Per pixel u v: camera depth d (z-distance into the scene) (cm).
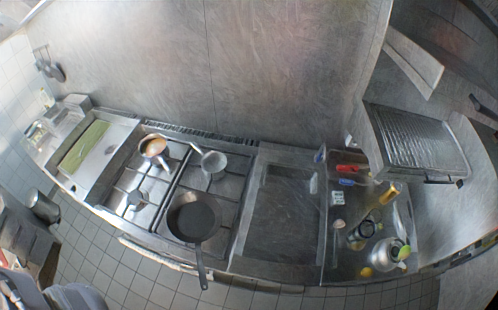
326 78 74.5
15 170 101.9
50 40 95.9
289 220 77.6
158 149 104.2
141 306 91.8
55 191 160.9
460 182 35.3
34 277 60.3
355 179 90.9
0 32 58.9
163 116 119.5
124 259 123.4
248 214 81.4
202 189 97.4
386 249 53.1
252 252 67.5
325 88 77.8
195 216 80.2
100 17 76.9
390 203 76.3
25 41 98.0
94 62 101.4
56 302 41.0
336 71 71.0
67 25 83.5
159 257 81.5
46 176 149.0
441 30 35.1
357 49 61.7
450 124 53.1
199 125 116.0
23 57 101.6
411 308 56.4
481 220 18.5
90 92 125.6
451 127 52.1
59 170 95.0
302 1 56.4
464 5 25.0
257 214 80.8
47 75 122.5
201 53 81.8
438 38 37.6
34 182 128.8
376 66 56.0
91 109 131.6
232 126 109.2
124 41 85.6
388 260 49.0
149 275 116.2
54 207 137.3
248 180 101.4
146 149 104.0
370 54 59.4
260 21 65.9
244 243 71.0
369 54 60.4
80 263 107.4
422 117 60.2
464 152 40.5
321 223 75.3
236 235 75.6
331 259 61.6
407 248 45.2
